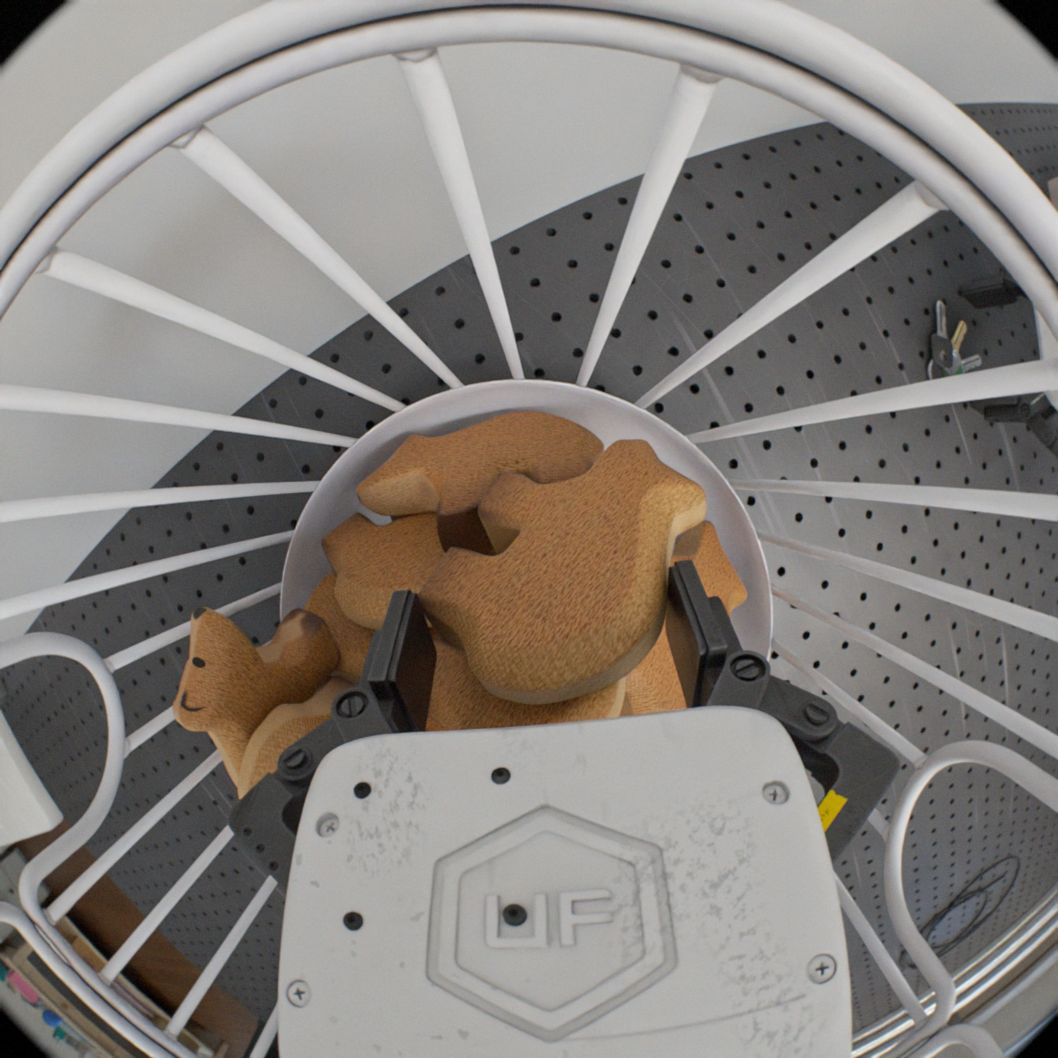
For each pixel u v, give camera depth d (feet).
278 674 0.622
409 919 0.211
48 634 0.333
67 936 4.754
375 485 0.744
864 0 0.323
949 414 0.902
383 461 0.900
